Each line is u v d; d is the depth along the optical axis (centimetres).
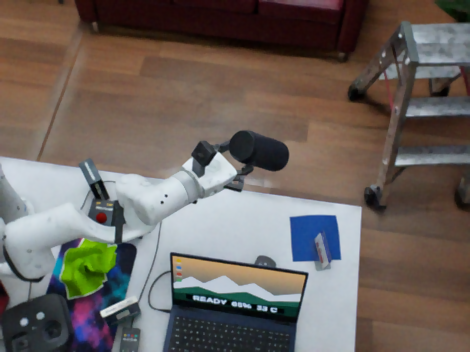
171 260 148.0
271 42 301.4
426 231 261.7
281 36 295.9
